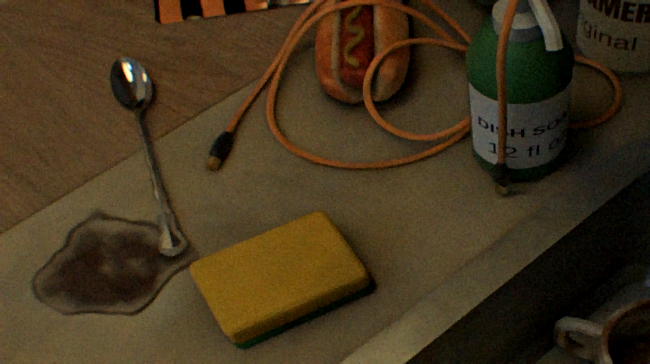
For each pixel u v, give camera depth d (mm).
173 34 666
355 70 584
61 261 556
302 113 621
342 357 516
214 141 598
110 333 528
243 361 516
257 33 665
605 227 604
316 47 619
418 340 518
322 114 620
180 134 613
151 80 641
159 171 595
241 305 502
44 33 670
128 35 667
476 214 570
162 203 572
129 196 584
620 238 651
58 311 537
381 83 590
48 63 652
